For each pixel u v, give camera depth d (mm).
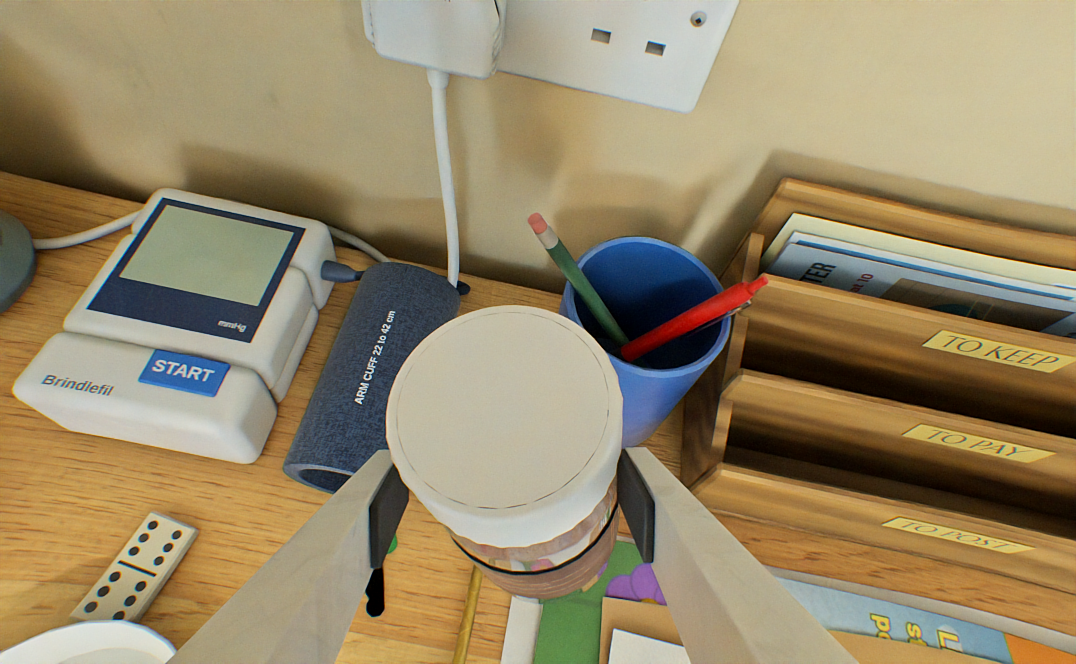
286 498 319
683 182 336
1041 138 283
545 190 358
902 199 322
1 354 337
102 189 427
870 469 354
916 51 257
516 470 123
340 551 98
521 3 240
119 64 333
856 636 314
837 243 310
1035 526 361
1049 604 347
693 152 318
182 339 301
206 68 324
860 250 312
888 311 295
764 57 270
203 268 322
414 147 347
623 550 321
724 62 274
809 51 264
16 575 288
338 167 370
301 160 371
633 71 257
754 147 310
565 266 268
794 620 78
